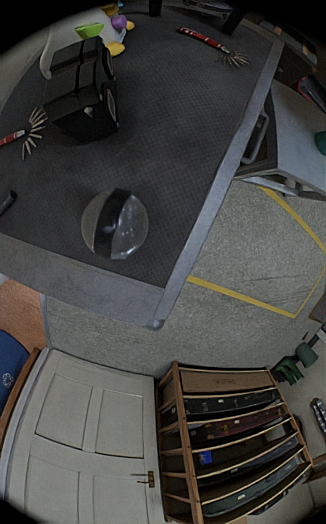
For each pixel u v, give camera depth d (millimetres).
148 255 201
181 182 165
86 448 535
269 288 1022
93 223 62
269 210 772
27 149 108
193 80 95
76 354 1167
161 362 1269
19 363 968
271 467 444
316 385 1137
